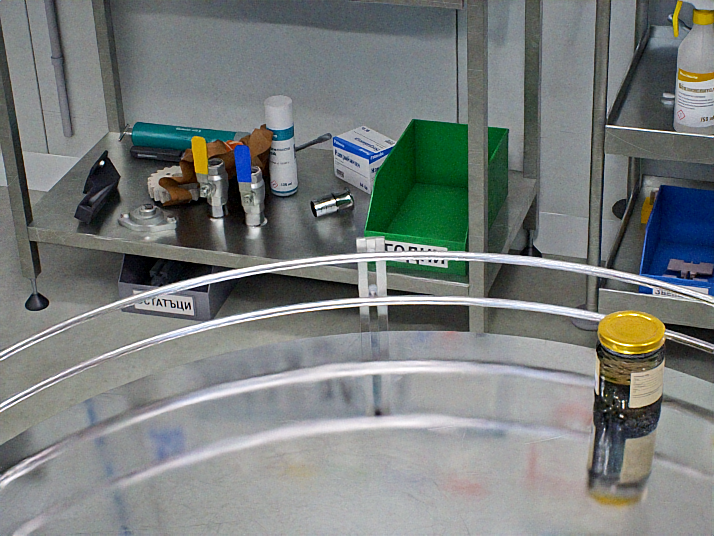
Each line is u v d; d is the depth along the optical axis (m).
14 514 1.508
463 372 1.677
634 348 1.553
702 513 1.469
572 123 3.397
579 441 1.568
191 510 1.502
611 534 1.449
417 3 2.819
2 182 3.938
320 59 3.508
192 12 3.549
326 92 3.544
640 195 3.348
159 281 3.483
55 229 3.324
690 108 2.801
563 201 3.495
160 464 1.564
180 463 1.564
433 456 1.557
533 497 1.498
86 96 3.747
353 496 1.510
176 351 3.282
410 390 1.653
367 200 3.377
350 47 3.471
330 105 3.557
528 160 3.412
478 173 2.948
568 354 1.697
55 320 3.402
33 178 3.907
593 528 1.457
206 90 3.638
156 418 1.629
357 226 3.284
